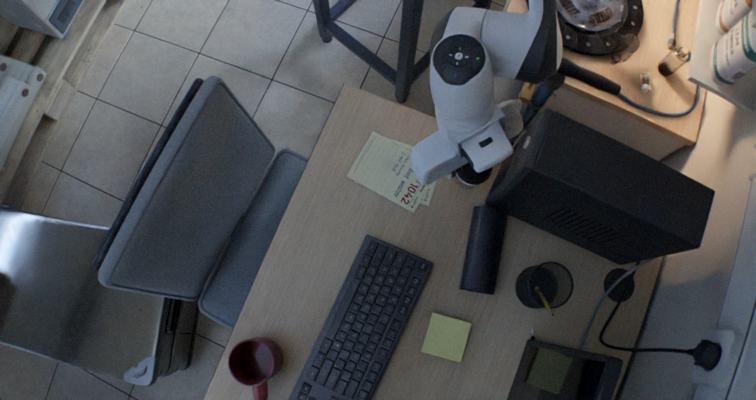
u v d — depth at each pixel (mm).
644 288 1018
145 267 981
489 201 1017
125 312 1418
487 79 708
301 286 1030
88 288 1431
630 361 1014
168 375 1559
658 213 745
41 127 1874
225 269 1326
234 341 1011
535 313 1014
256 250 1325
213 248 1241
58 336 1405
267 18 1963
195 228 1117
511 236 1043
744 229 722
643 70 1109
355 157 1078
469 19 747
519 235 1043
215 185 1122
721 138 971
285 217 1056
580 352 690
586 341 1001
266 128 1879
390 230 1049
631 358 1015
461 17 753
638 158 762
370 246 1024
